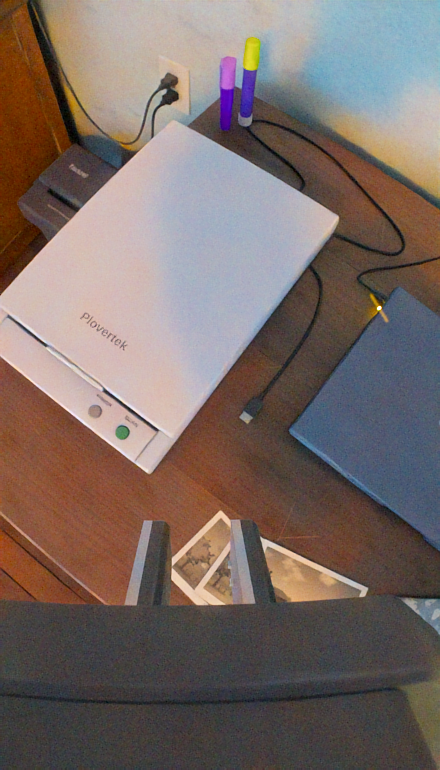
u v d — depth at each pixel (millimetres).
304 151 646
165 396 494
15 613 94
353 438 519
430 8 437
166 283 527
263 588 122
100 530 504
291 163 639
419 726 73
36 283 522
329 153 643
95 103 1036
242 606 99
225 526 510
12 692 76
